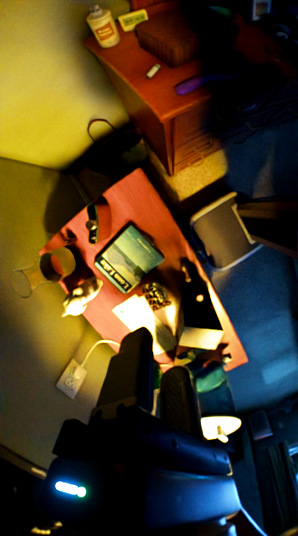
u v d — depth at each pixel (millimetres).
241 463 1384
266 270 1231
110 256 470
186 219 1079
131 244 453
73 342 498
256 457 1351
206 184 1080
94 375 491
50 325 453
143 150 899
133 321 550
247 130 674
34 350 359
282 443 1252
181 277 488
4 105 274
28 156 623
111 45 204
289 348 1478
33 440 199
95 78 411
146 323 547
